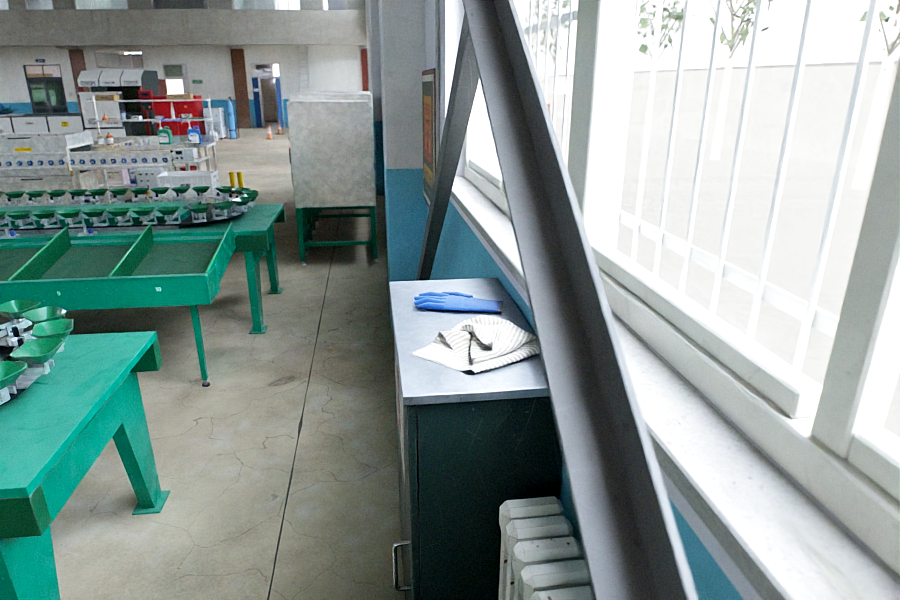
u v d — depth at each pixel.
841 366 0.651
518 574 1.099
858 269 0.621
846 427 0.647
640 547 0.539
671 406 0.885
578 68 1.370
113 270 3.384
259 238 4.235
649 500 0.523
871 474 0.617
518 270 1.543
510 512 1.196
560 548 1.096
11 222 4.177
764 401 0.781
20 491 1.473
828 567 0.583
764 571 0.585
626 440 0.567
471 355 1.316
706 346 0.926
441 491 1.287
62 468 1.850
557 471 1.310
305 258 6.155
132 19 22.846
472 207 2.322
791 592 0.555
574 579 1.036
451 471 1.273
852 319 0.632
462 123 1.912
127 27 22.916
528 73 0.849
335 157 5.833
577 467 0.578
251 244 4.242
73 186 7.315
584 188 1.370
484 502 1.313
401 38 3.797
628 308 1.175
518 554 1.092
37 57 24.157
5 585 1.562
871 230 0.602
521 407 1.240
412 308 1.642
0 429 1.720
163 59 24.829
